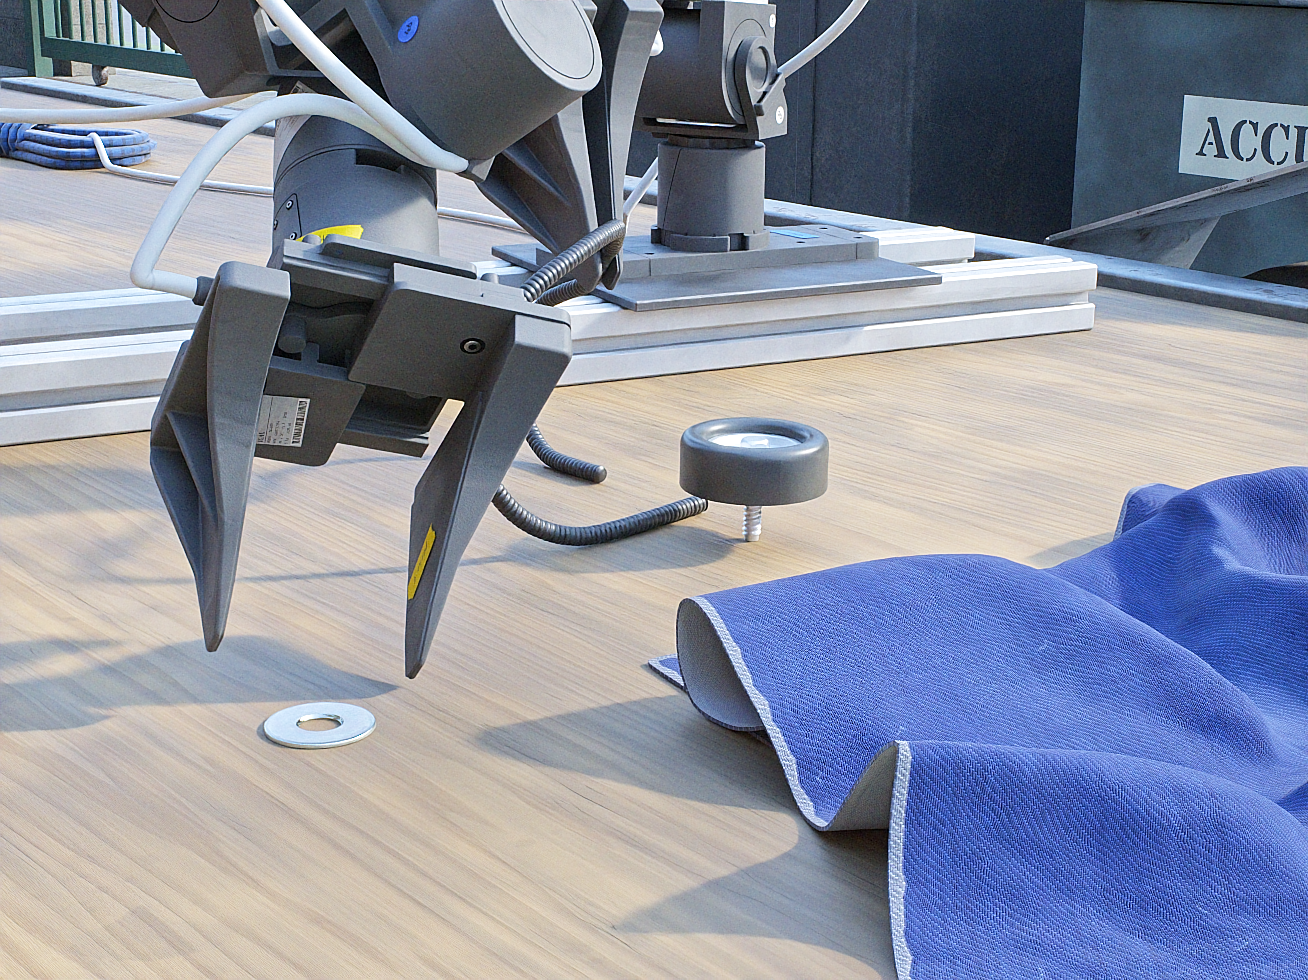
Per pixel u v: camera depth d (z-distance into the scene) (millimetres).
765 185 4006
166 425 681
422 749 636
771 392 1096
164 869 556
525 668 703
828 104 3839
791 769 599
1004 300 1231
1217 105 3173
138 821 585
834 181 3861
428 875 554
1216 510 731
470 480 673
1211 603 693
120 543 833
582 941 520
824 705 615
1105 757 547
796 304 1157
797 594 649
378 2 698
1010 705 629
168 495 682
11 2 9203
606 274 904
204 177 668
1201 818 538
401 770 620
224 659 709
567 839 576
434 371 679
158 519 865
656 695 680
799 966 509
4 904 536
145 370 997
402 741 641
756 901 541
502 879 552
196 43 708
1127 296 1368
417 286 645
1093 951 511
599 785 611
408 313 653
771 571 806
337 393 684
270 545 832
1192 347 1214
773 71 1166
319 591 778
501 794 604
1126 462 966
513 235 1591
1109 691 635
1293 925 518
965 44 3748
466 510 674
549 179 900
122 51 8168
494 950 515
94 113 968
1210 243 3226
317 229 682
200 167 666
